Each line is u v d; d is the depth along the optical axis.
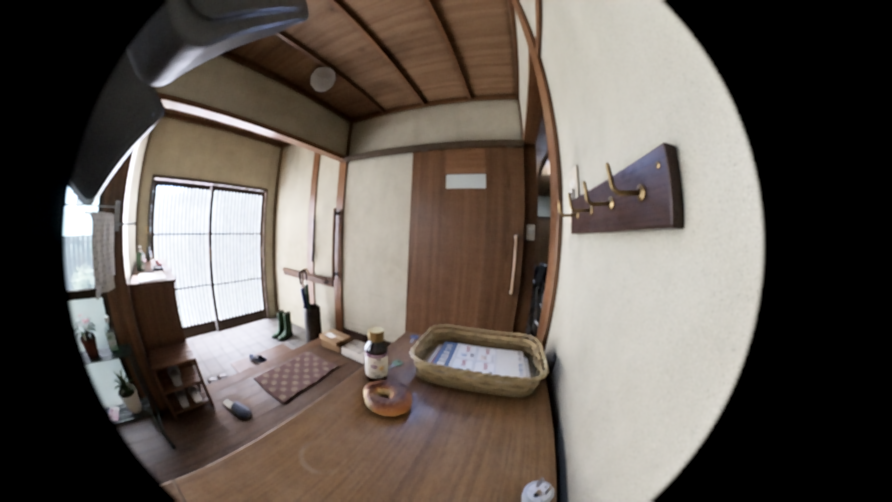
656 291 0.126
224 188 2.170
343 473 0.186
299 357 1.784
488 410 0.337
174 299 0.894
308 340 2.329
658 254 0.128
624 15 0.064
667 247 0.114
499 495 0.146
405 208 2.114
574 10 0.160
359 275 2.358
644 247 0.156
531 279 1.664
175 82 0.564
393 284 2.193
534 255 1.651
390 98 1.902
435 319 1.959
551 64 0.421
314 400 1.261
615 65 0.138
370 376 0.425
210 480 0.079
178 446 0.351
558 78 0.399
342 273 2.456
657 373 0.091
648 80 0.090
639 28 0.057
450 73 1.462
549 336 0.546
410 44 1.138
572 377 0.297
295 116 1.635
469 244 1.821
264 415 0.964
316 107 1.837
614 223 0.210
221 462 0.121
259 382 1.272
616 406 0.134
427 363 0.424
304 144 1.810
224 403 0.896
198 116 1.491
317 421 0.284
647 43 0.061
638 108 0.127
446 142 1.851
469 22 0.876
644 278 0.151
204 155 1.802
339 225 2.430
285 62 1.168
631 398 0.114
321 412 0.309
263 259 2.854
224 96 0.968
